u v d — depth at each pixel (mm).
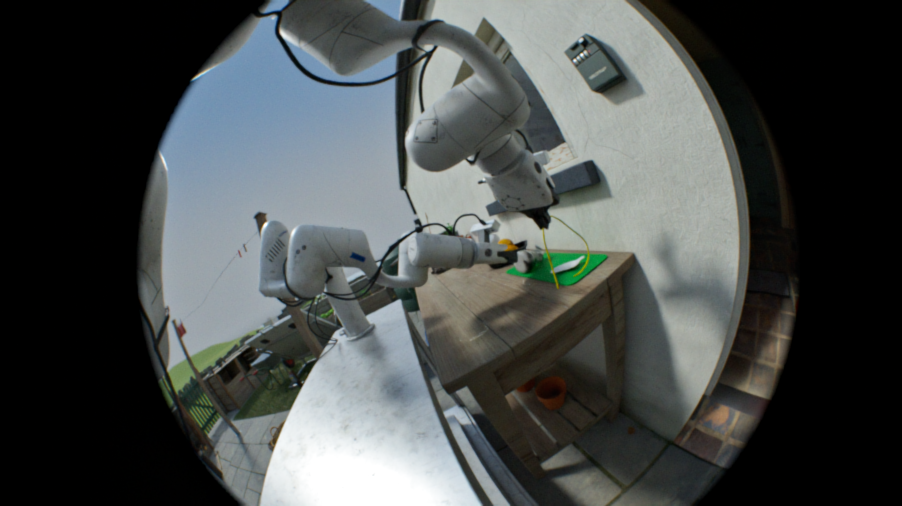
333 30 65
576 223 612
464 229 1774
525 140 343
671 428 333
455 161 210
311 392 346
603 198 469
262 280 284
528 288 549
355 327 625
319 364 504
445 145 184
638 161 322
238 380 1797
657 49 98
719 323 208
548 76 386
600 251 555
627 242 453
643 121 254
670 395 367
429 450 166
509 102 142
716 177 153
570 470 506
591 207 529
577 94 357
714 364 210
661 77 144
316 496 78
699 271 260
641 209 372
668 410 367
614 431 578
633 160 333
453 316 577
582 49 226
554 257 678
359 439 195
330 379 392
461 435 729
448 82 824
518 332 378
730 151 150
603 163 414
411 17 533
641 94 215
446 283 972
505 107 146
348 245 363
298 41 60
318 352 1232
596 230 544
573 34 226
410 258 437
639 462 343
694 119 139
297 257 292
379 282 433
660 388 417
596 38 191
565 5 158
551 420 649
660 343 416
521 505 359
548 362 429
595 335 731
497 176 296
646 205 353
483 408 381
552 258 678
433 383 1540
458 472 130
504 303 525
